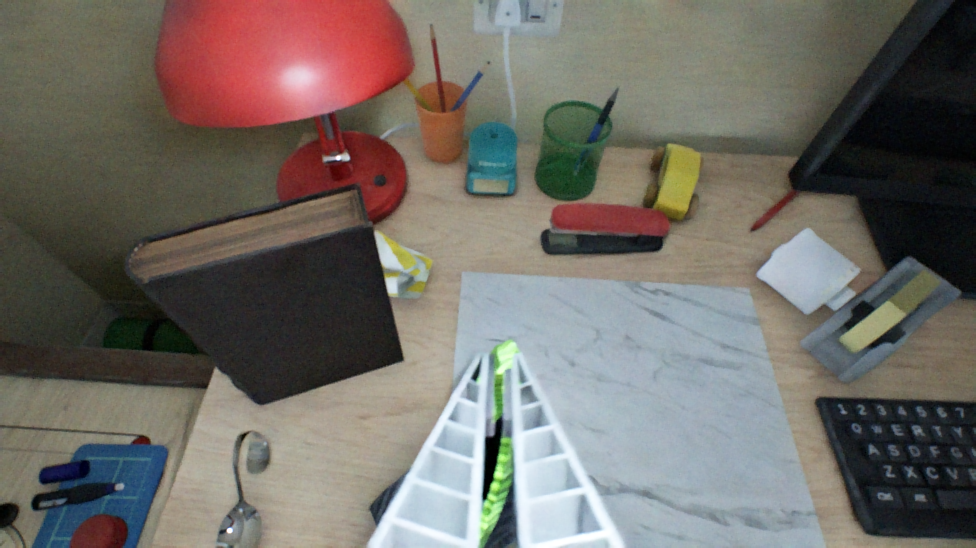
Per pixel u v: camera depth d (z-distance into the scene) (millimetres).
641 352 540
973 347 549
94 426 736
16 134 848
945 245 610
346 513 450
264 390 481
